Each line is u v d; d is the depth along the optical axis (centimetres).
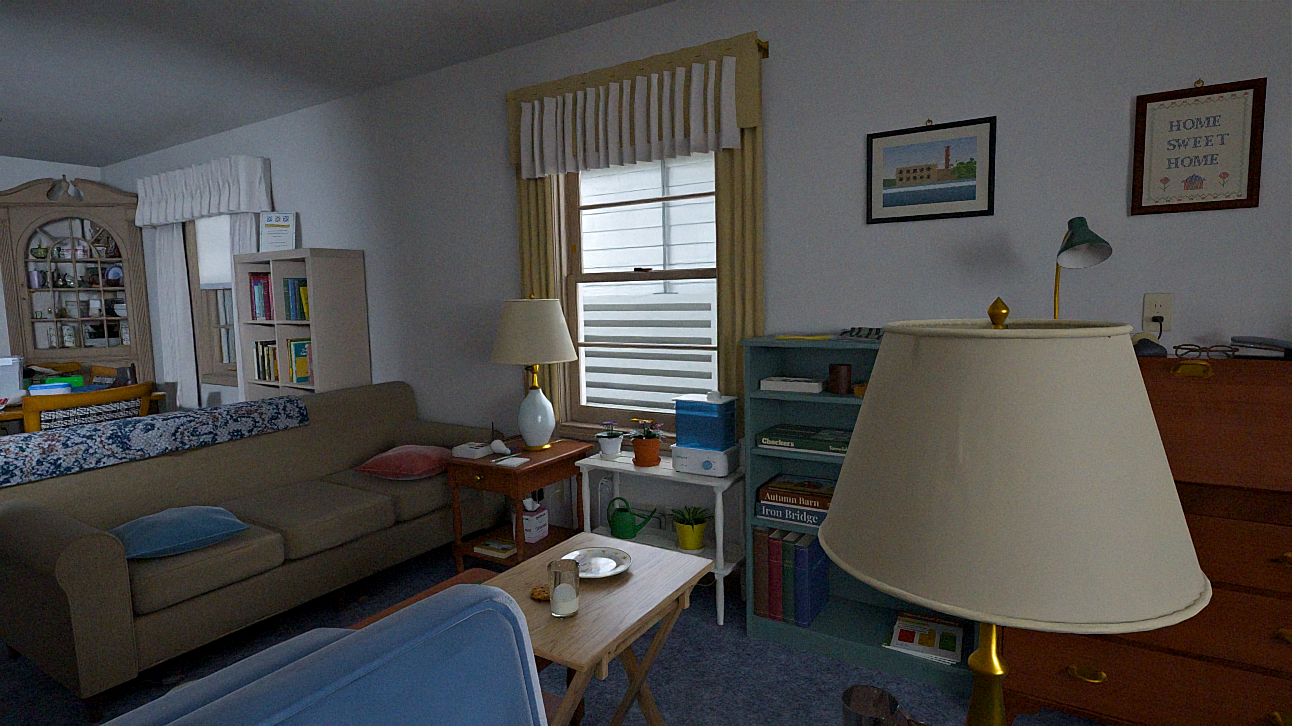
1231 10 181.0
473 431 329.9
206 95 377.4
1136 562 51.9
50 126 435.0
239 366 450.3
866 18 230.8
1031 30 205.6
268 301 394.9
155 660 208.8
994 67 211.8
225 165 424.1
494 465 269.5
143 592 203.7
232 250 443.7
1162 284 194.4
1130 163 195.8
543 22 287.0
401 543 285.7
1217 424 162.8
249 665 39.0
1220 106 183.2
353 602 276.4
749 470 234.8
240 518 260.7
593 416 318.4
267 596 237.7
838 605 246.3
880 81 230.2
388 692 33.2
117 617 198.5
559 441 310.9
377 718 32.0
